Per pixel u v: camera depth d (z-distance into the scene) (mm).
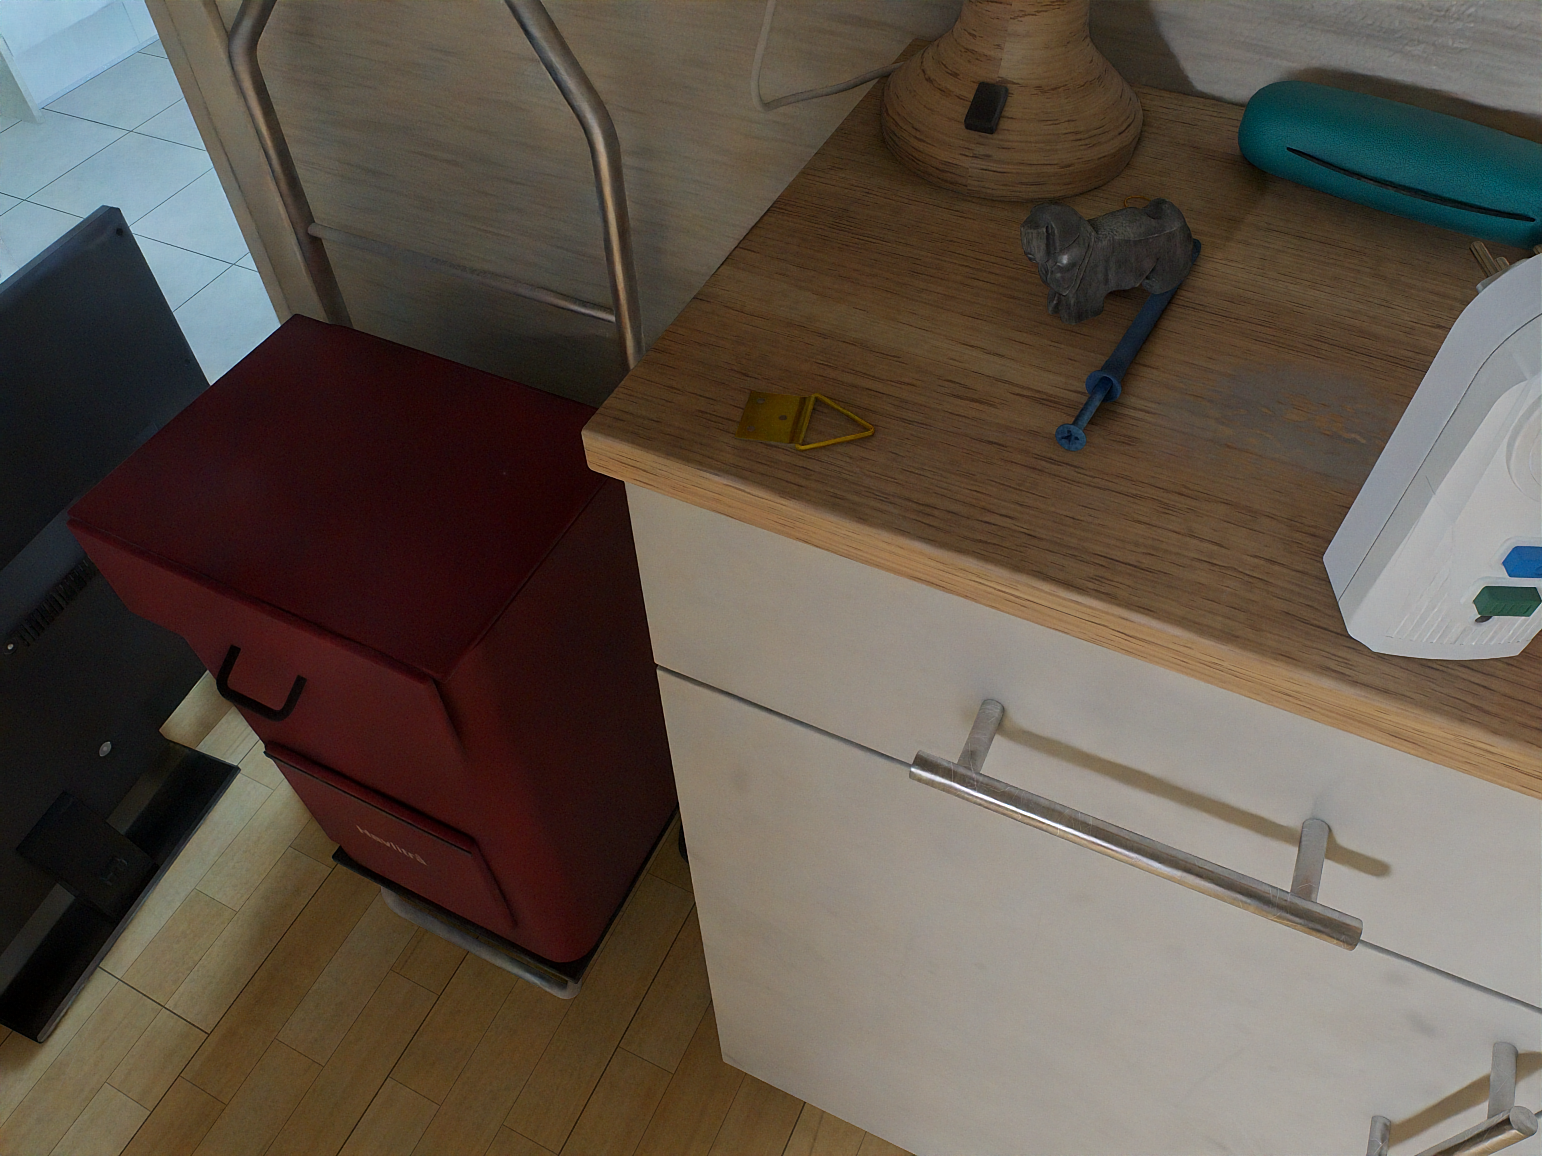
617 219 683
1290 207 501
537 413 798
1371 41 527
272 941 1231
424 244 947
